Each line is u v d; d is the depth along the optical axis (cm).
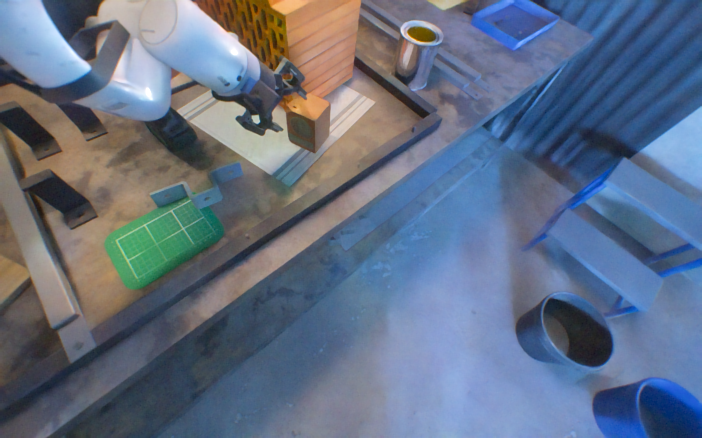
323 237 59.4
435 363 119.6
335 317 124.9
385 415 108.9
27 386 39.5
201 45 33.3
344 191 64.4
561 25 114.2
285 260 55.1
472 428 109.5
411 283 135.8
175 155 64.9
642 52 120.4
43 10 25.2
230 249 52.1
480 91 87.6
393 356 119.4
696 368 128.7
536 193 170.9
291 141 69.5
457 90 86.7
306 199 58.9
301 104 62.6
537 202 167.5
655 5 111.5
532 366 122.6
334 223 60.1
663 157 133.6
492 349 124.5
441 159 150.2
